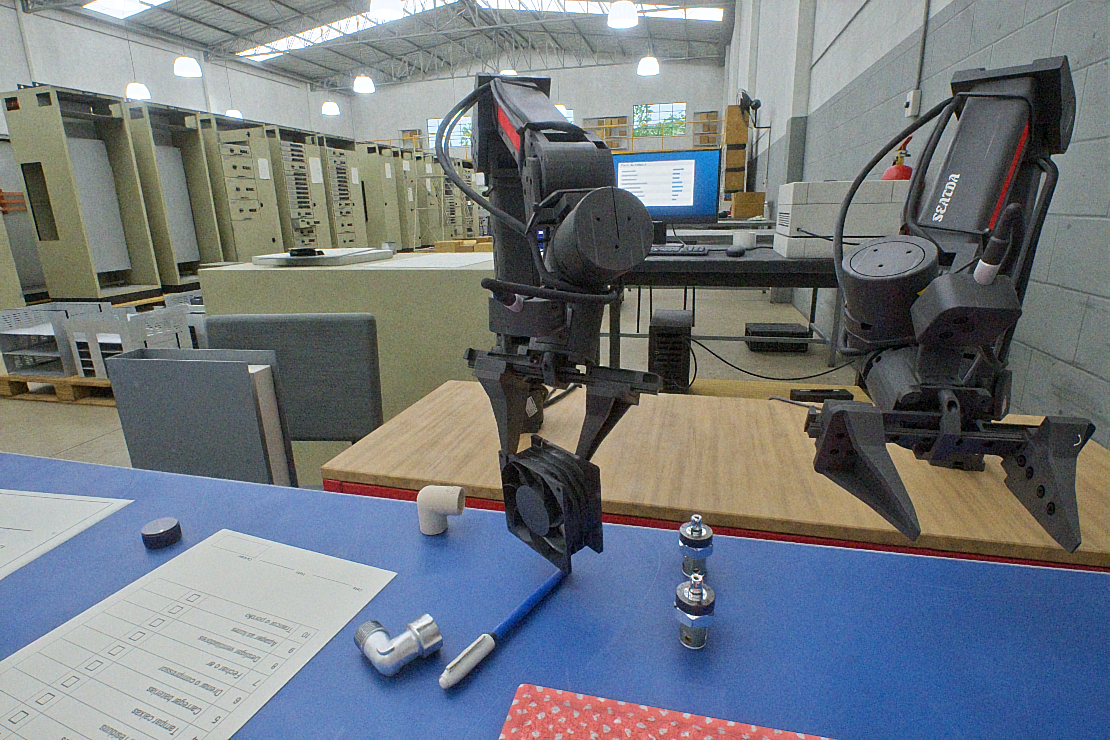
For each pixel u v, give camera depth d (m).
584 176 0.454
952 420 0.355
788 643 0.390
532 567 0.482
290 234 9.066
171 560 0.498
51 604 0.442
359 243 10.898
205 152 7.608
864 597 0.433
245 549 0.514
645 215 0.402
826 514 0.537
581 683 0.362
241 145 8.086
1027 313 1.717
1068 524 0.303
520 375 0.482
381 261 1.640
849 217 1.901
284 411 0.989
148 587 0.461
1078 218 1.492
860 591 0.440
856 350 0.440
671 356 2.279
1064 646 0.375
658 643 0.394
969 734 0.316
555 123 0.476
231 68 21.021
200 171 7.444
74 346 3.222
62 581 0.471
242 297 1.536
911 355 0.397
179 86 18.943
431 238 13.830
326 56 22.894
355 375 1.163
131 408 0.955
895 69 2.982
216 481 0.649
